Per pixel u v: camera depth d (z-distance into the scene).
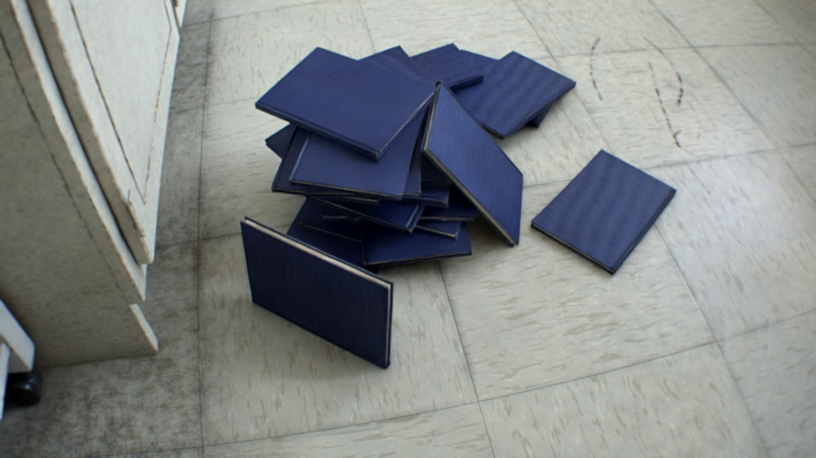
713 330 0.747
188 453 0.670
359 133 0.774
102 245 0.610
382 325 0.691
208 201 0.927
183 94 1.109
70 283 0.640
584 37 1.186
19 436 0.674
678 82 1.089
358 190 0.749
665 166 0.944
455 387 0.720
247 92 1.099
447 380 0.726
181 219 0.906
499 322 0.775
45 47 0.469
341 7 1.283
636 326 0.760
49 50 0.472
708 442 0.649
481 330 0.768
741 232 0.851
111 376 0.735
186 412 0.704
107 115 0.581
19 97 0.468
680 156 0.958
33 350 0.668
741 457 0.631
